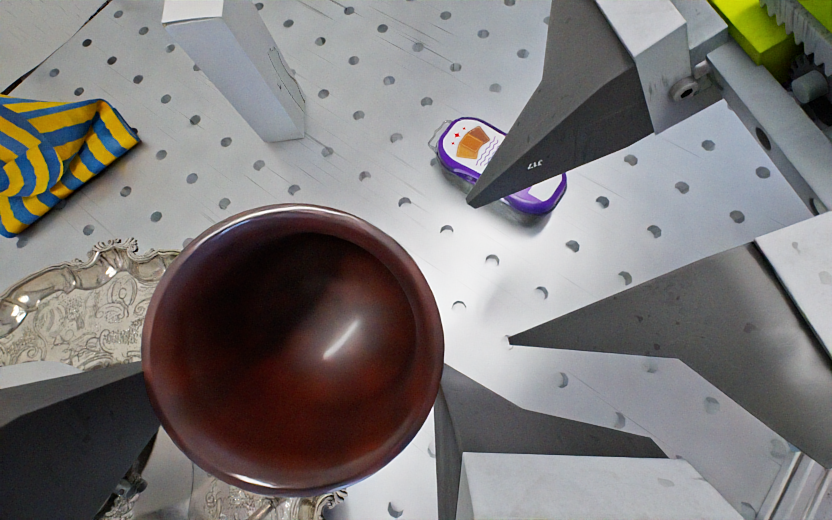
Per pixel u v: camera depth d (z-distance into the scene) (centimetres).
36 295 31.8
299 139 36.6
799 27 6.9
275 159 36.2
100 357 30.0
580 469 5.5
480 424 6.8
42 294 31.8
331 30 40.1
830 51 6.5
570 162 11.7
